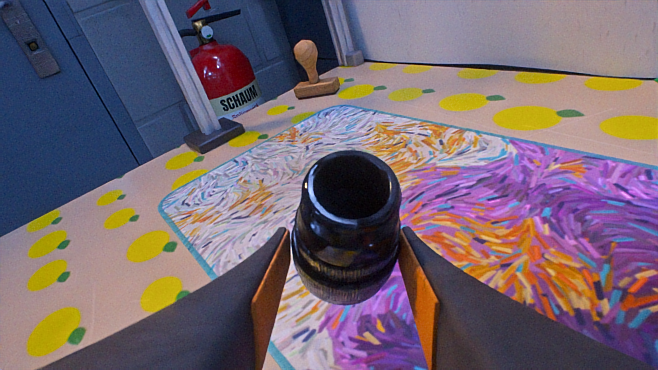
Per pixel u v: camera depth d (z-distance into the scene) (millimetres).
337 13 597
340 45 612
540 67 416
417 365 183
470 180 288
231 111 935
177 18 970
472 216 256
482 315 85
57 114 895
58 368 69
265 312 107
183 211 375
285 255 145
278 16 1103
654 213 216
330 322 218
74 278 335
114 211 424
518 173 279
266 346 108
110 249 359
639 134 279
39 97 869
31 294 334
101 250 362
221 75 896
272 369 206
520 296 198
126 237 369
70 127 915
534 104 357
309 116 486
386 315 211
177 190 418
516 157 295
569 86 366
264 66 1123
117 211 422
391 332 202
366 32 595
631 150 268
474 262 224
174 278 295
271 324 116
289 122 494
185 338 78
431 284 106
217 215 351
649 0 312
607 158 265
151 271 311
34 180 905
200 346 76
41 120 882
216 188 395
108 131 959
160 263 317
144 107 984
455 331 84
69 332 278
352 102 490
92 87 917
